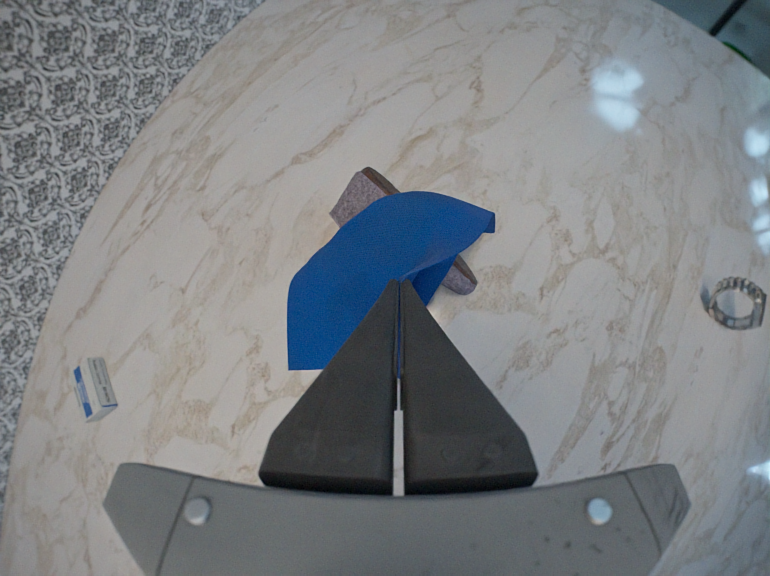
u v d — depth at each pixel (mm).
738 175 282
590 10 338
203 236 271
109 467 230
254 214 273
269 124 292
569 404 240
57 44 149
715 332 246
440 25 320
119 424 239
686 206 271
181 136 296
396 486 231
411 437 73
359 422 75
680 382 239
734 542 201
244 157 285
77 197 257
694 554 203
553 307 254
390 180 276
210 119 299
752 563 192
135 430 238
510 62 306
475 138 284
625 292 255
